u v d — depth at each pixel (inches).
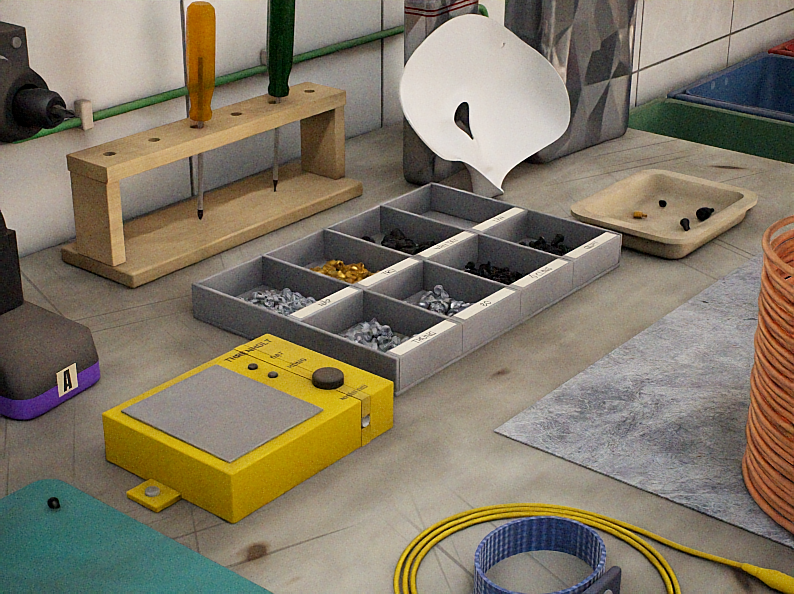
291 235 42.00
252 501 27.95
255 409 29.50
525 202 44.73
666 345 35.09
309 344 33.95
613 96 49.91
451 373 33.74
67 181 41.21
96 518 27.73
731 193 43.35
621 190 43.46
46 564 26.29
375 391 30.40
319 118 44.79
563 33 46.75
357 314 35.91
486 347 35.06
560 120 46.43
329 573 26.20
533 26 46.29
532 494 28.77
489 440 30.79
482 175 43.95
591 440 30.70
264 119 41.62
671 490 28.83
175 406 29.60
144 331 35.81
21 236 40.40
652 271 39.59
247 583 25.77
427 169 45.69
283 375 31.06
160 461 28.61
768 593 25.69
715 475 29.38
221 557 26.66
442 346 33.59
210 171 45.85
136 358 34.40
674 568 26.40
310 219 43.24
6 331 32.02
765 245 27.18
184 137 39.70
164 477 28.70
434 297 37.58
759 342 27.69
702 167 48.01
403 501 28.50
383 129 51.86
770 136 62.57
